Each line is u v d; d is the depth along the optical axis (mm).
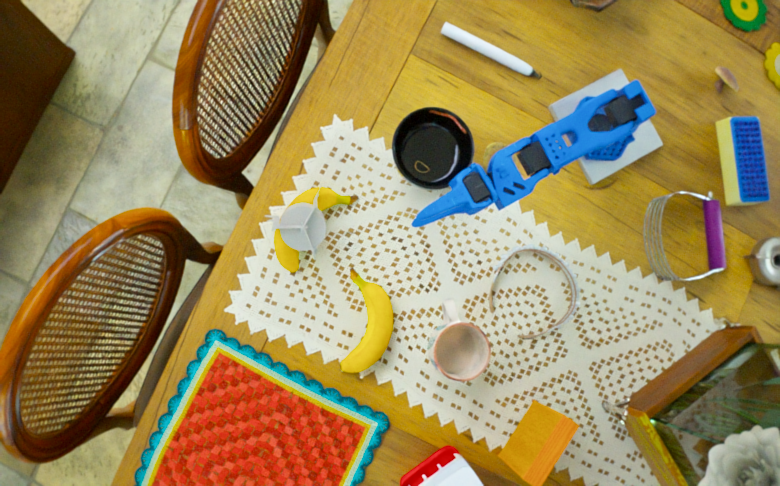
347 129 1060
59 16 1811
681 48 1121
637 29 1116
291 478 1018
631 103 829
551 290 1069
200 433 1012
